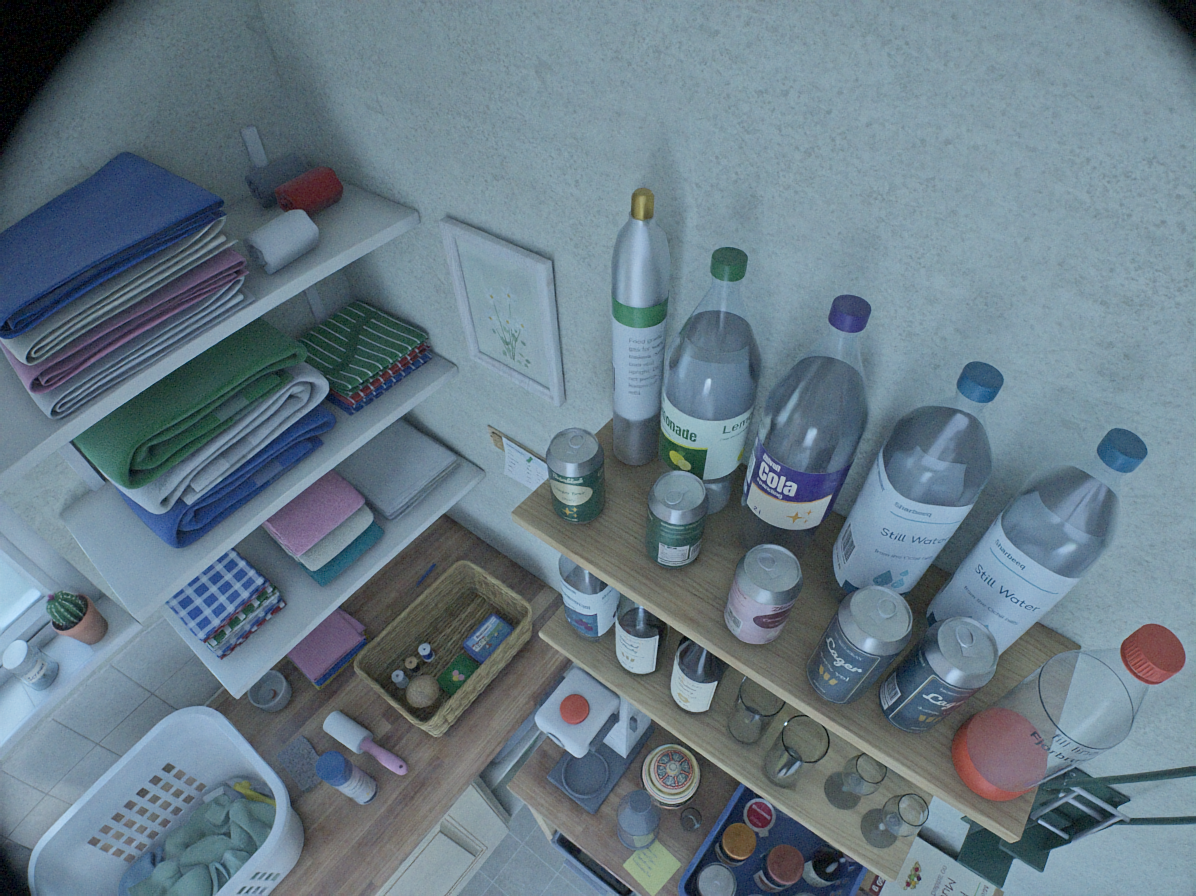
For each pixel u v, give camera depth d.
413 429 1.417
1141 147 0.371
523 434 1.170
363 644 1.479
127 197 0.692
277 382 0.888
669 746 1.292
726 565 0.741
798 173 0.541
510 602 1.499
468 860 1.725
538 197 0.751
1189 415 0.461
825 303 0.612
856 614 0.542
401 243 0.997
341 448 1.016
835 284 0.592
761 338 0.689
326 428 1.017
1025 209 0.447
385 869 1.207
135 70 0.717
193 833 1.143
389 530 1.281
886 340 0.598
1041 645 0.682
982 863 1.010
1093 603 0.638
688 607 0.706
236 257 0.728
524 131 0.694
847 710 0.637
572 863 1.731
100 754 1.191
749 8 0.469
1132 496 0.537
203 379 0.834
